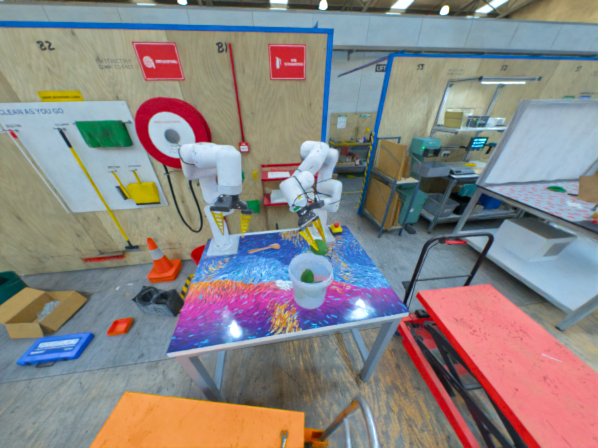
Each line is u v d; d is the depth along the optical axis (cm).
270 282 103.6
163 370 143.0
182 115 145.3
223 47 142.1
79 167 170.7
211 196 104.6
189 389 133.2
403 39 393.4
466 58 232.5
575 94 274.5
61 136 156.8
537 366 89.3
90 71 139.3
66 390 133.3
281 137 181.3
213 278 106.6
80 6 312.9
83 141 160.7
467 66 237.3
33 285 213.2
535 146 204.6
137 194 184.4
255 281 104.4
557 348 95.7
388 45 395.5
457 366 135.2
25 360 144.6
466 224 307.7
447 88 237.0
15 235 197.4
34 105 144.1
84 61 136.1
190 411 85.2
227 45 141.8
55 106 146.1
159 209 203.5
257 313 88.3
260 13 345.7
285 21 355.7
